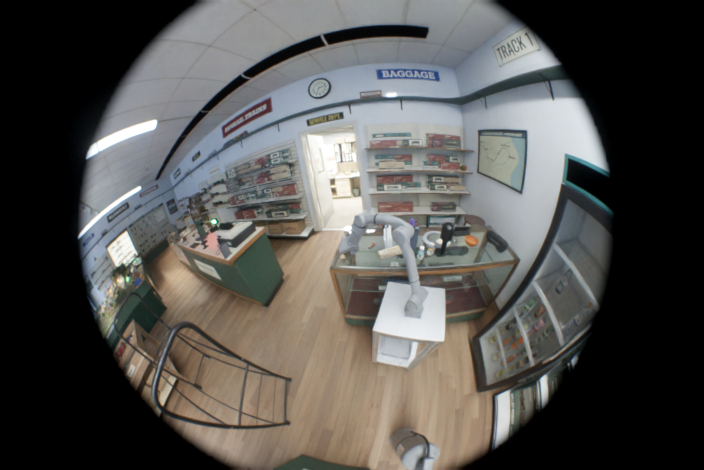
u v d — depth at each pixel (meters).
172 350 0.651
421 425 0.348
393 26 0.601
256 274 1.586
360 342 1.249
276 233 3.286
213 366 0.784
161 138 1.169
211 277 1.818
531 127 0.457
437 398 0.543
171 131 1.271
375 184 2.659
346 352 1.165
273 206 3.224
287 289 1.994
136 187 1.771
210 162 3.119
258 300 1.575
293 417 0.520
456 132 1.853
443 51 0.873
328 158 5.180
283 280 2.121
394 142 2.042
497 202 1.304
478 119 1.294
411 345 0.941
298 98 2.102
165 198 3.855
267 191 3.062
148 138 0.783
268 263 1.821
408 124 2.024
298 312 1.643
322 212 3.379
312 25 0.597
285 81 1.812
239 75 1.084
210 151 2.940
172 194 4.266
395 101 1.883
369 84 1.809
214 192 3.608
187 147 2.606
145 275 1.074
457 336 1.023
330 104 1.948
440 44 0.741
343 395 0.761
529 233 0.752
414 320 0.627
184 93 0.699
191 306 1.516
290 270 2.357
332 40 0.881
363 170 2.593
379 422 0.477
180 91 0.602
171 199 4.225
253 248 1.579
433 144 1.933
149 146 0.990
